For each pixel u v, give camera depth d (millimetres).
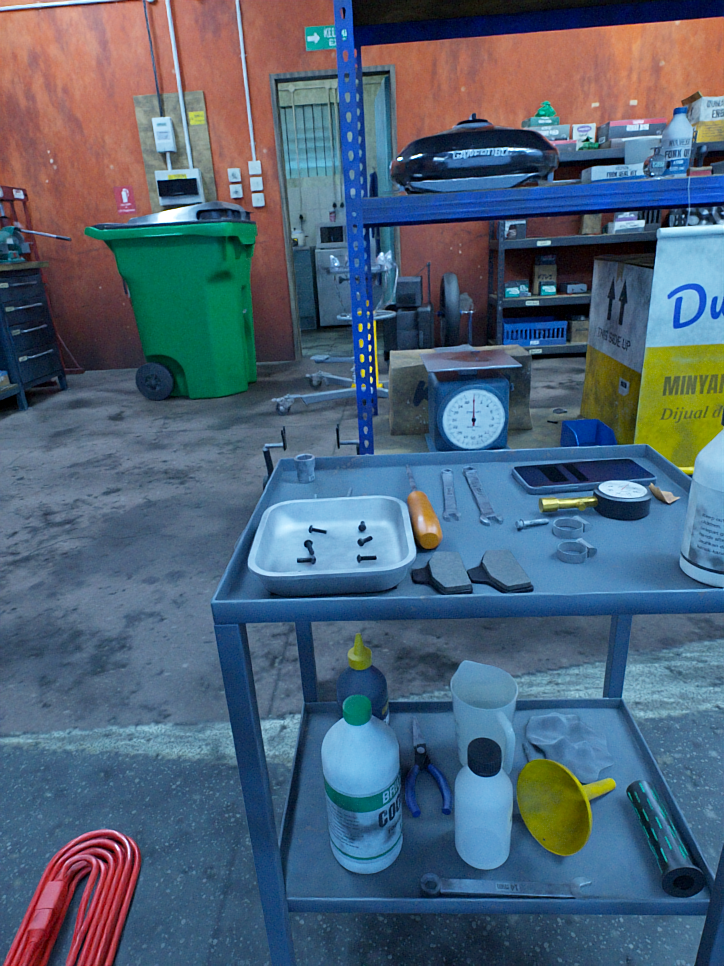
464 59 4213
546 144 1506
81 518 2250
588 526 608
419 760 838
